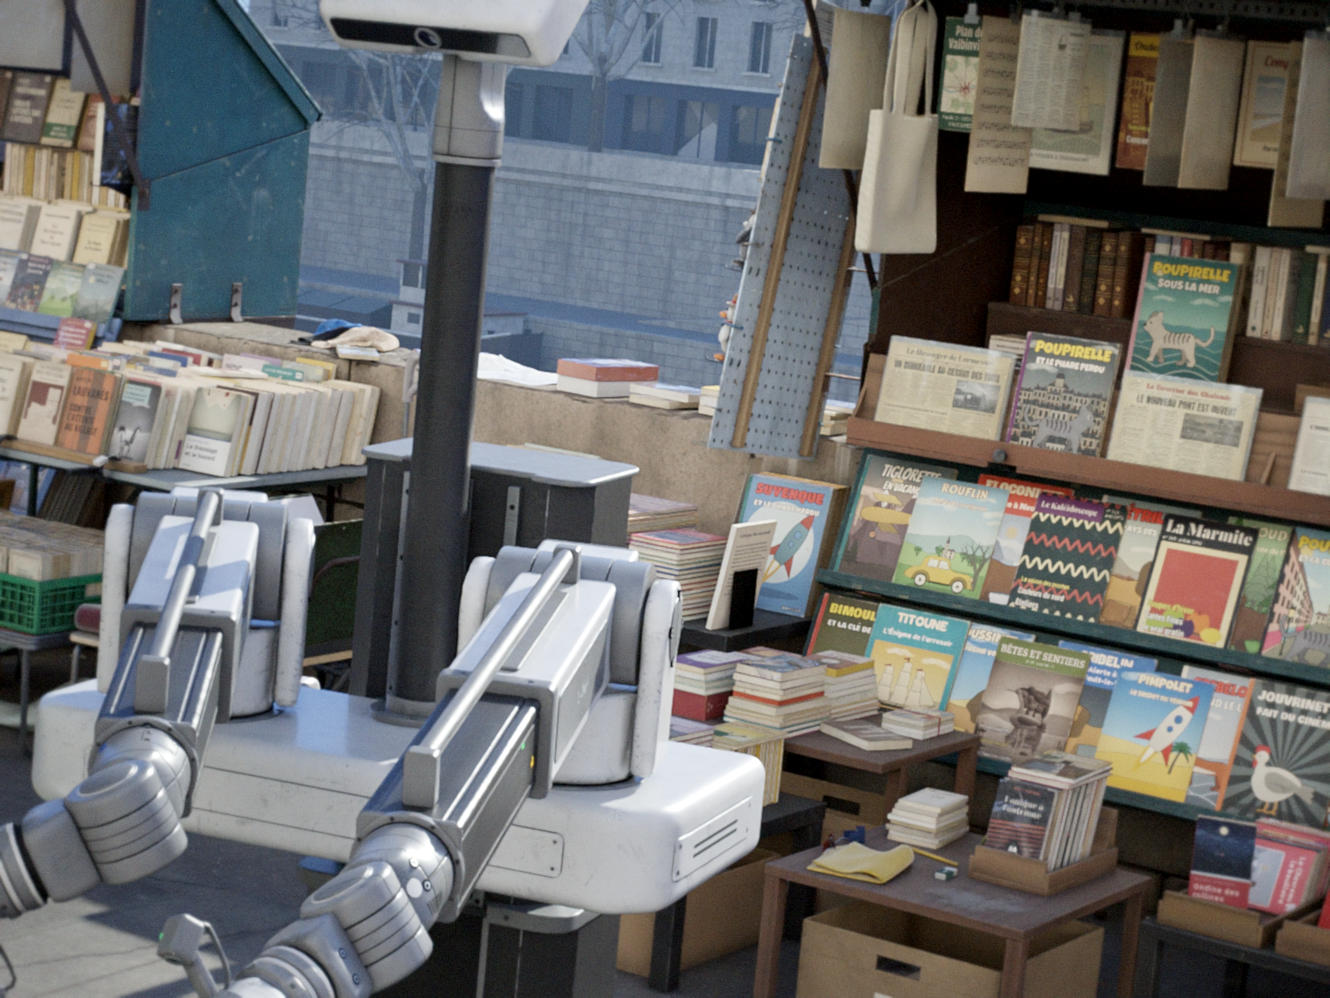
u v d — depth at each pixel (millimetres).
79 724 2552
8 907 1972
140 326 7933
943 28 6626
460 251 2565
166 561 2435
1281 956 5297
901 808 5648
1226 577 6098
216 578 2404
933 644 6365
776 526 6764
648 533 6565
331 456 7390
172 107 7823
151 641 2156
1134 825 6450
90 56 7530
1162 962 6046
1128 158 6270
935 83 6635
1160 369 6650
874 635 6440
